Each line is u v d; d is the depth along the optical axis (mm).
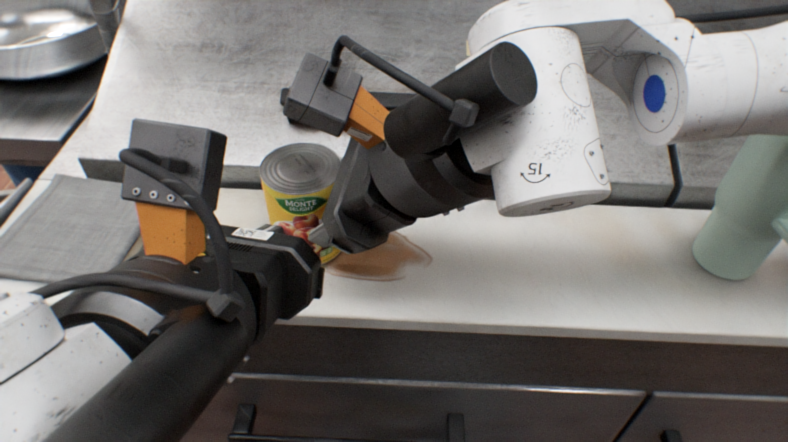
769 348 584
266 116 640
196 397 204
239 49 679
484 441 760
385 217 419
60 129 725
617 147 633
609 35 324
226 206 603
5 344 181
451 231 588
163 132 268
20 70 757
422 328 513
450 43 690
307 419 727
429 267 550
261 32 691
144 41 681
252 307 308
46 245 542
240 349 241
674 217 616
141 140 269
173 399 192
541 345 593
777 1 730
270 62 672
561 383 650
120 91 650
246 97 650
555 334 513
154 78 659
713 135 327
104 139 623
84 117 762
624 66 349
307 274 362
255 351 620
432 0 718
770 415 679
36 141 712
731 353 593
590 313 516
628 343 585
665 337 511
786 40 316
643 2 308
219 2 709
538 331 511
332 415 716
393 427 736
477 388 654
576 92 297
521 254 567
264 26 695
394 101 595
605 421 705
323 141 628
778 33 321
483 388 654
